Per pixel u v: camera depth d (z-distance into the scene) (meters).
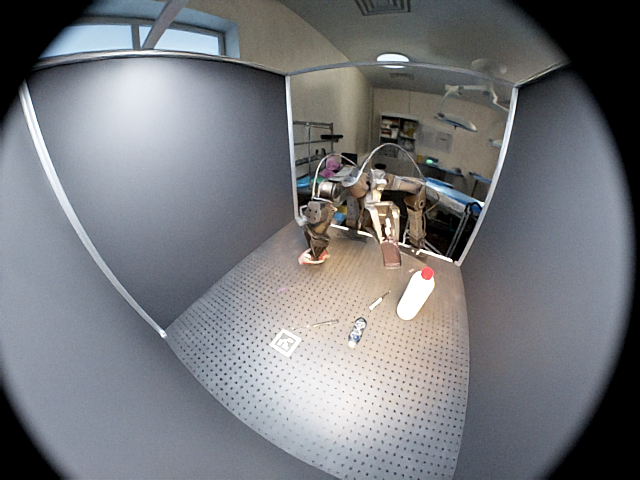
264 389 0.450
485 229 0.582
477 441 0.179
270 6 0.612
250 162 0.772
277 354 0.548
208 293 0.766
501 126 2.193
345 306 0.694
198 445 0.122
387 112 3.438
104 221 0.316
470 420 0.251
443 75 1.668
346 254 0.951
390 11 0.626
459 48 0.810
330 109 2.093
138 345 0.251
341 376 0.478
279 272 0.865
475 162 3.214
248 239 0.942
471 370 0.382
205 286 0.761
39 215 0.087
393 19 0.738
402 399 0.387
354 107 2.786
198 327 0.620
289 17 0.801
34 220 0.074
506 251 0.397
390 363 0.490
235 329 0.623
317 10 0.762
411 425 0.316
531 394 0.125
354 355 0.531
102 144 0.237
